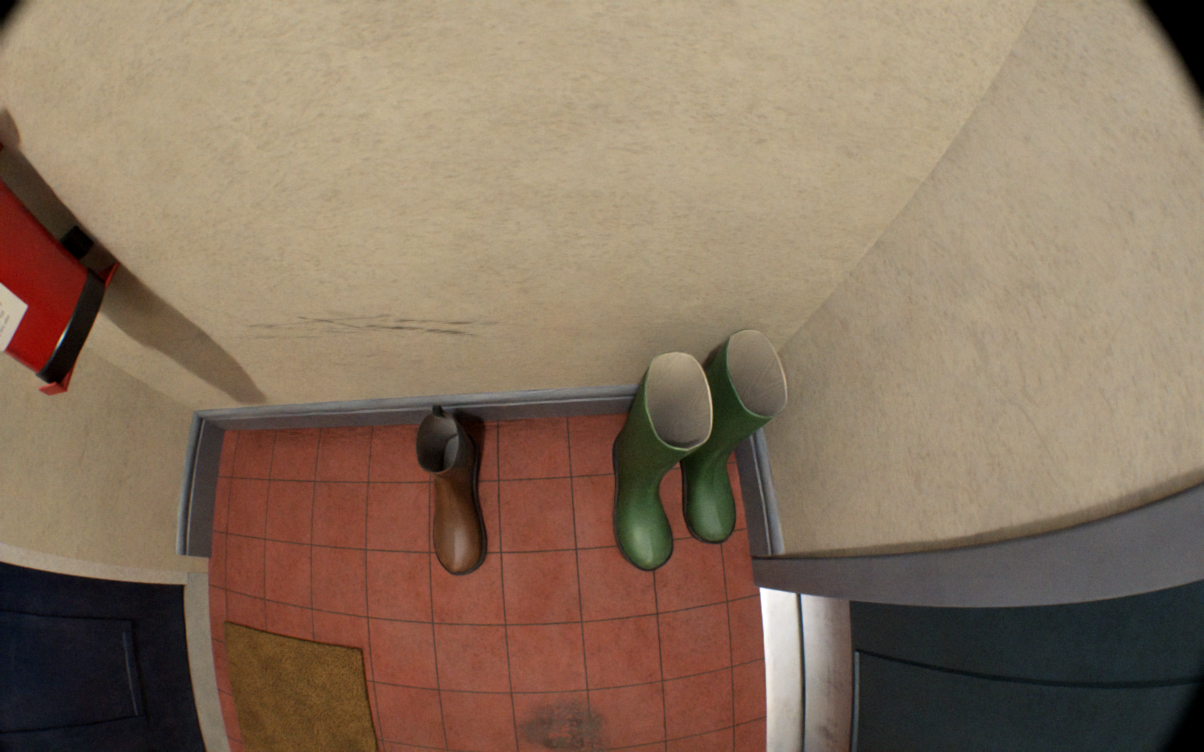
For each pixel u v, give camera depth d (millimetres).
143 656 368
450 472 617
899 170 260
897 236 325
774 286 458
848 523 446
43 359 130
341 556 689
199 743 390
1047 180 120
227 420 712
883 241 350
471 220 333
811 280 444
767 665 626
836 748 427
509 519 744
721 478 709
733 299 485
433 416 638
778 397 501
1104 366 101
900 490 351
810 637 611
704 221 353
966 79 142
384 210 303
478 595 681
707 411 477
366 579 675
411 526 727
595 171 293
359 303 426
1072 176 93
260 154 209
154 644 419
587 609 679
